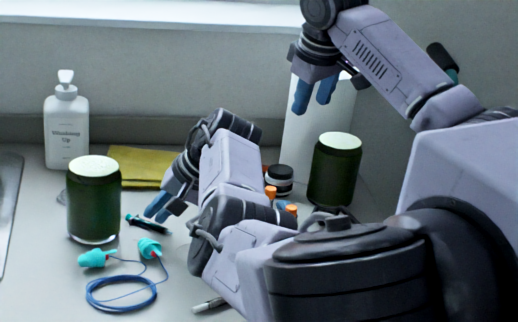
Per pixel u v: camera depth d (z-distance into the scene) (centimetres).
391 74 103.6
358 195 140.5
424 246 48.1
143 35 140.0
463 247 48.7
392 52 102.7
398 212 58.0
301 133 137.6
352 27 105.6
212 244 74.7
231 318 106.3
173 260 117.1
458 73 154.7
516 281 49.0
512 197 48.2
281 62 147.2
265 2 153.6
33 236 119.1
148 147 149.4
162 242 121.0
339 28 107.3
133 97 146.3
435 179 53.8
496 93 158.7
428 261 48.5
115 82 144.0
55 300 106.1
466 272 48.0
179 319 105.0
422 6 145.6
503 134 55.7
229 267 69.0
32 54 138.6
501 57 154.3
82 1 142.6
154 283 109.5
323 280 45.5
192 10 144.3
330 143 128.4
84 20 134.9
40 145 145.8
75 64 140.9
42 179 134.7
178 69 144.6
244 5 150.5
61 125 133.2
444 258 48.3
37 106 144.2
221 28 139.7
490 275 48.5
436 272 48.2
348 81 132.4
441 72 103.3
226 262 70.6
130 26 136.8
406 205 57.0
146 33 139.8
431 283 48.1
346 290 45.3
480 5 147.4
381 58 103.8
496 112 98.1
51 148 135.5
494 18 149.3
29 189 131.3
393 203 169.9
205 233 76.8
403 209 57.4
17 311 103.3
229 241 72.4
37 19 133.5
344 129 138.3
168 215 120.9
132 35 139.6
